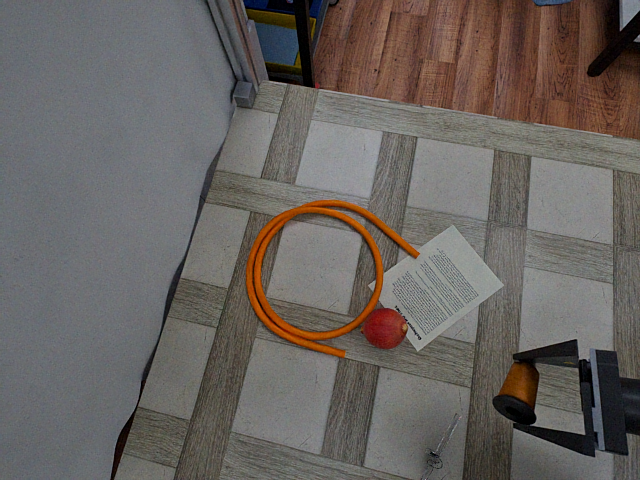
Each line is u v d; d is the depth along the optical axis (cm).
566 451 57.8
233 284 68.0
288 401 61.8
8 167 32.7
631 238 67.0
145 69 49.5
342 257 68.5
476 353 62.6
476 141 74.1
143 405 62.7
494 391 60.8
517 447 58.3
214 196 73.2
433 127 75.4
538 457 57.8
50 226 38.9
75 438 49.6
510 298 64.9
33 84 33.3
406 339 63.8
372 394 61.5
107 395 54.5
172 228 63.4
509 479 57.1
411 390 61.4
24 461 41.8
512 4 182.3
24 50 32.0
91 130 41.1
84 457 53.3
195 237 70.9
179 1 53.4
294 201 72.1
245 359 64.0
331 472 58.5
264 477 58.7
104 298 49.5
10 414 38.3
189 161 66.7
